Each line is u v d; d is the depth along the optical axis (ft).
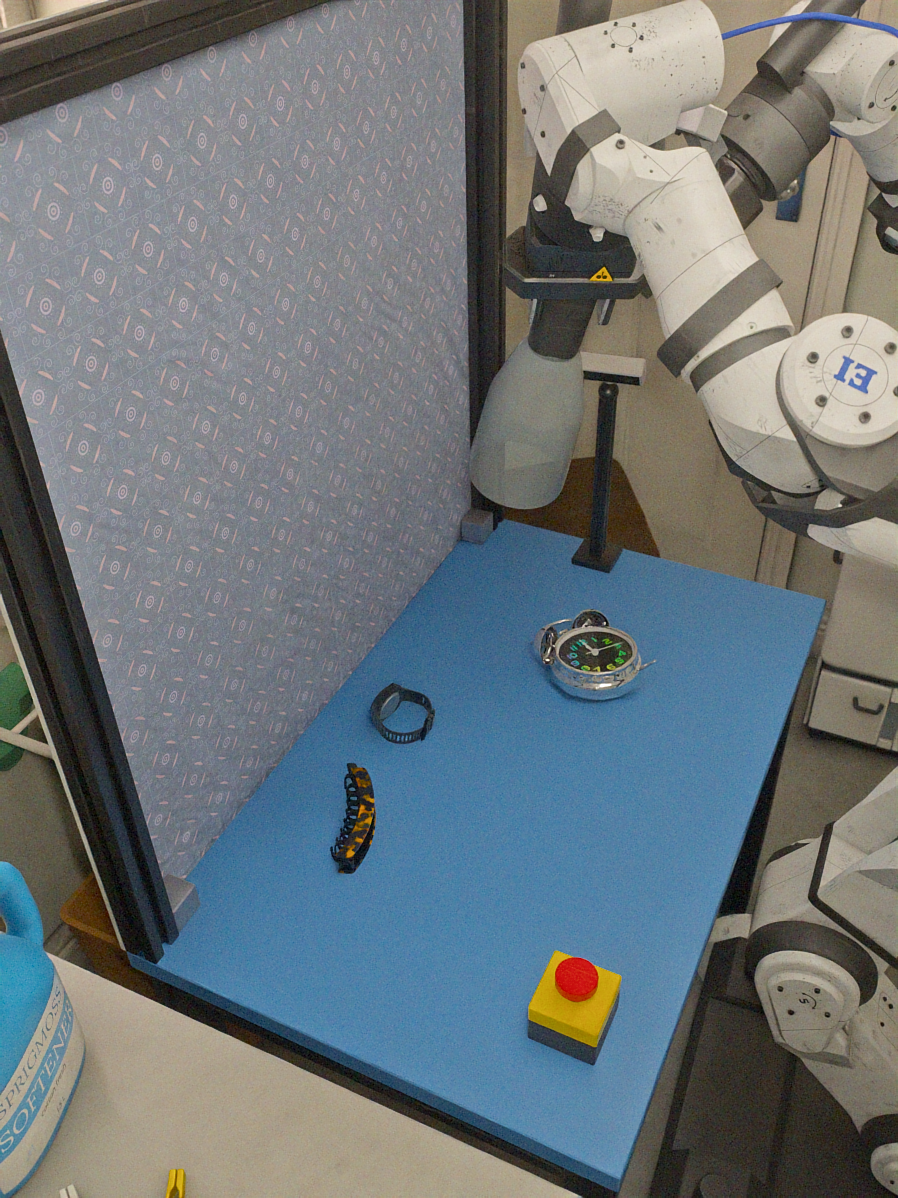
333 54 3.528
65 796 5.859
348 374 4.140
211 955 3.750
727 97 6.378
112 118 2.747
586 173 2.252
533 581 5.315
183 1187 2.484
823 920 3.976
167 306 3.115
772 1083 5.094
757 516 7.868
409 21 3.891
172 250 3.074
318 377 3.950
